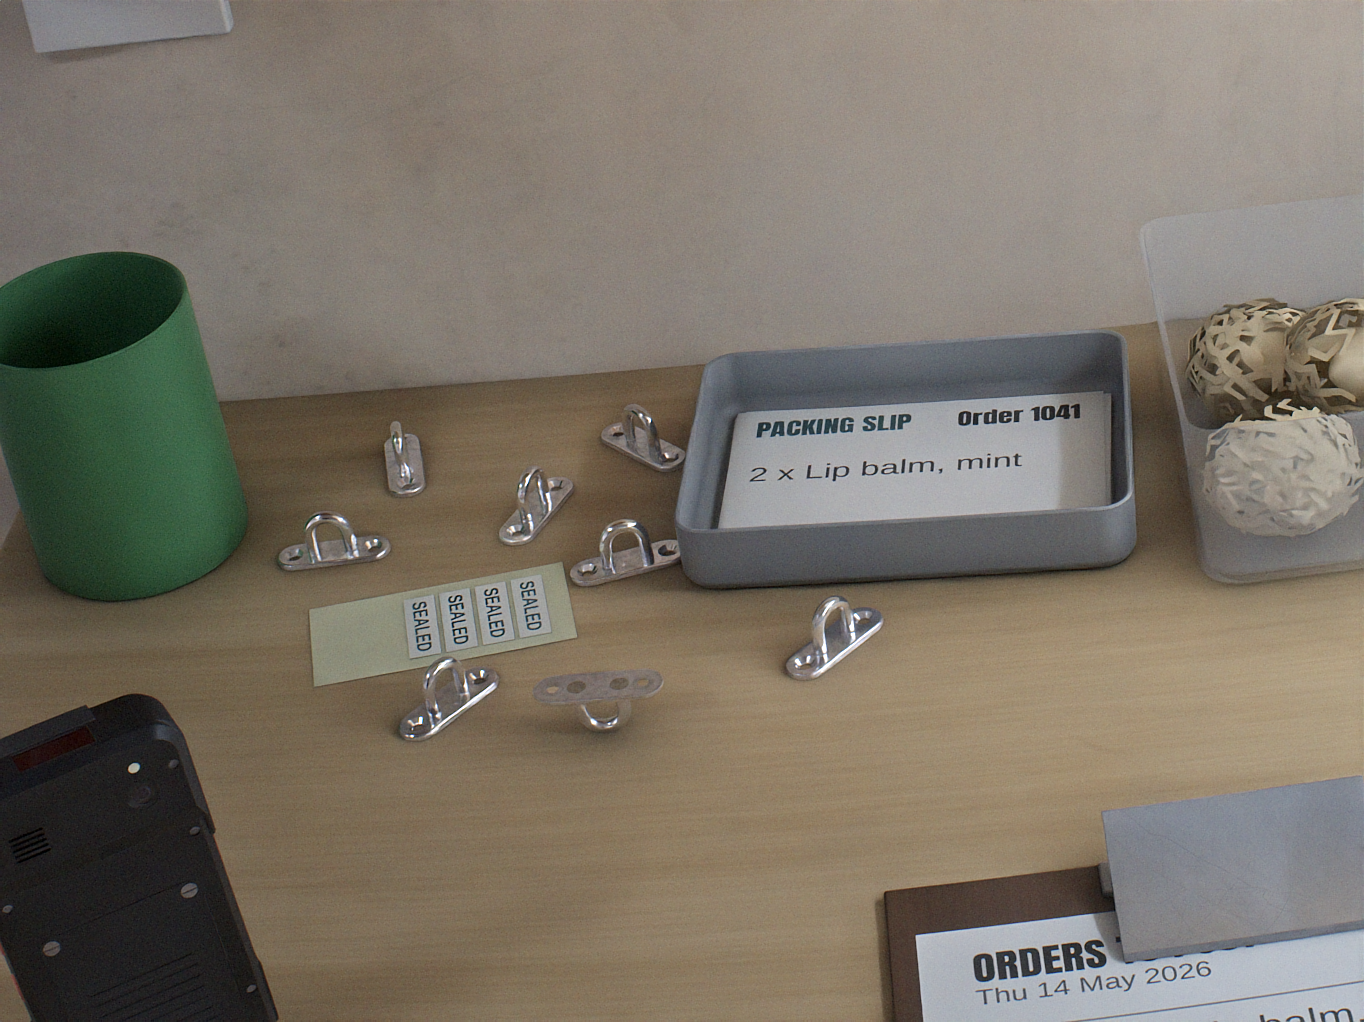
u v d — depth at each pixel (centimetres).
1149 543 102.5
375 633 101.7
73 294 108.3
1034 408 110.5
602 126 112.6
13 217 114.2
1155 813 85.6
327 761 95.0
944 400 112.1
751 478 108.0
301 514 109.5
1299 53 111.6
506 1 110.1
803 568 101.5
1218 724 92.6
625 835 90.3
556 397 115.9
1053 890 85.5
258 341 116.9
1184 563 101.2
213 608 104.0
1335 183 114.2
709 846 89.4
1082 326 117.0
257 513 109.8
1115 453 107.5
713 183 113.8
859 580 101.8
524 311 116.4
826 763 92.8
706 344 117.2
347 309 116.3
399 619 102.4
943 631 99.0
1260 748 91.2
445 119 112.4
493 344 117.1
